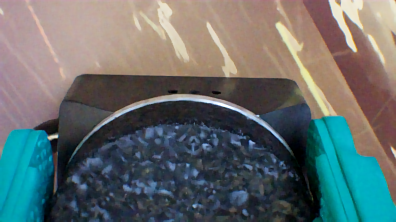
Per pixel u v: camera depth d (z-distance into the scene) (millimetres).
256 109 212
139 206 189
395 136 256
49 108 250
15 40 239
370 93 249
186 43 241
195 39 240
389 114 252
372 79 247
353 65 245
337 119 196
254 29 239
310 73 246
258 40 240
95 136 197
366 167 175
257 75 246
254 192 189
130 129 180
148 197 188
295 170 187
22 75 244
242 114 199
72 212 190
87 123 209
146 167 186
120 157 184
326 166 178
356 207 162
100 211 191
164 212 192
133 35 239
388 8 237
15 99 248
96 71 244
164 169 185
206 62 243
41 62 243
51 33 239
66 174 185
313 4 236
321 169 178
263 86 235
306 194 189
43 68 244
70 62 243
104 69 244
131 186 188
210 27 238
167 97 201
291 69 245
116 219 191
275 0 235
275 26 239
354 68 245
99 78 239
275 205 190
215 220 192
